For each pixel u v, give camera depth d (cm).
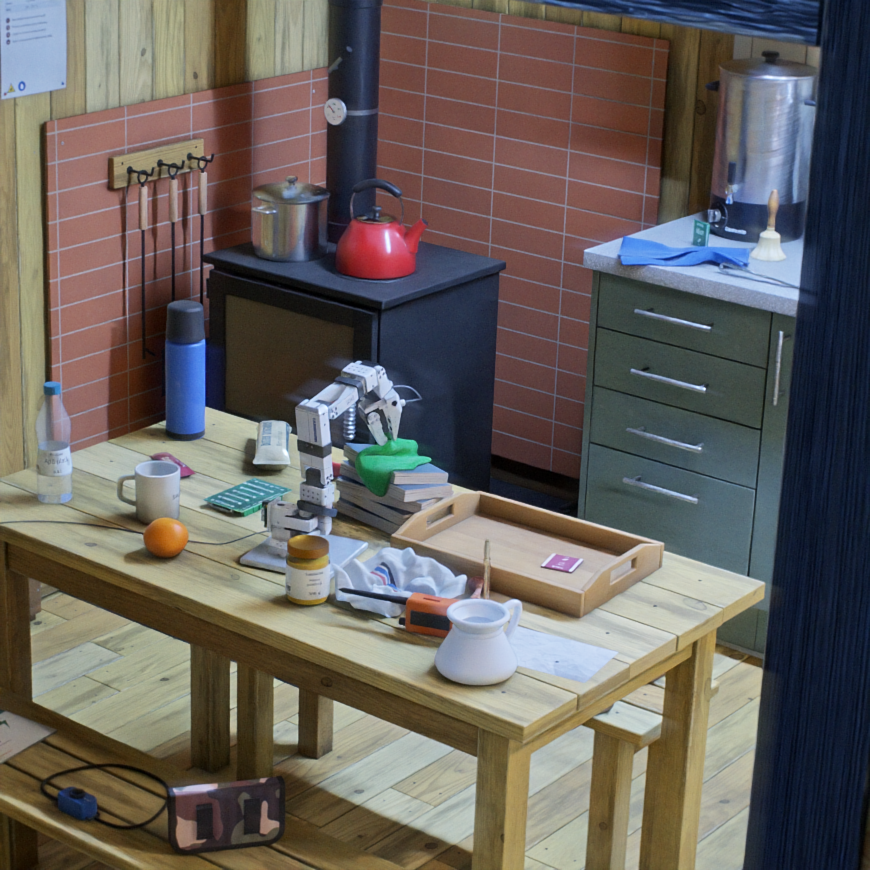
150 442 426.2
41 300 556.4
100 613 529.6
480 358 557.1
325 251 549.4
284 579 367.3
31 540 380.9
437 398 546.3
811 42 110.2
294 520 373.1
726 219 521.0
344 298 523.3
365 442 530.1
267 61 602.2
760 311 488.0
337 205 559.8
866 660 117.2
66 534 382.0
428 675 335.5
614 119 566.1
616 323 513.0
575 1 118.3
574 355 592.9
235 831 342.0
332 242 562.8
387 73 608.6
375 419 383.1
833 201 111.7
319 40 617.4
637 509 522.6
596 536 382.6
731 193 512.8
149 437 428.8
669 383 502.7
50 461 391.9
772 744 122.4
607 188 572.8
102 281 568.5
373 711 347.7
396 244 531.5
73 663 503.7
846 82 109.5
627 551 379.6
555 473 609.1
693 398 504.9
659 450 514.4
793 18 110.5
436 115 601.6
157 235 580.7
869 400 113.2
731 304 492.2
